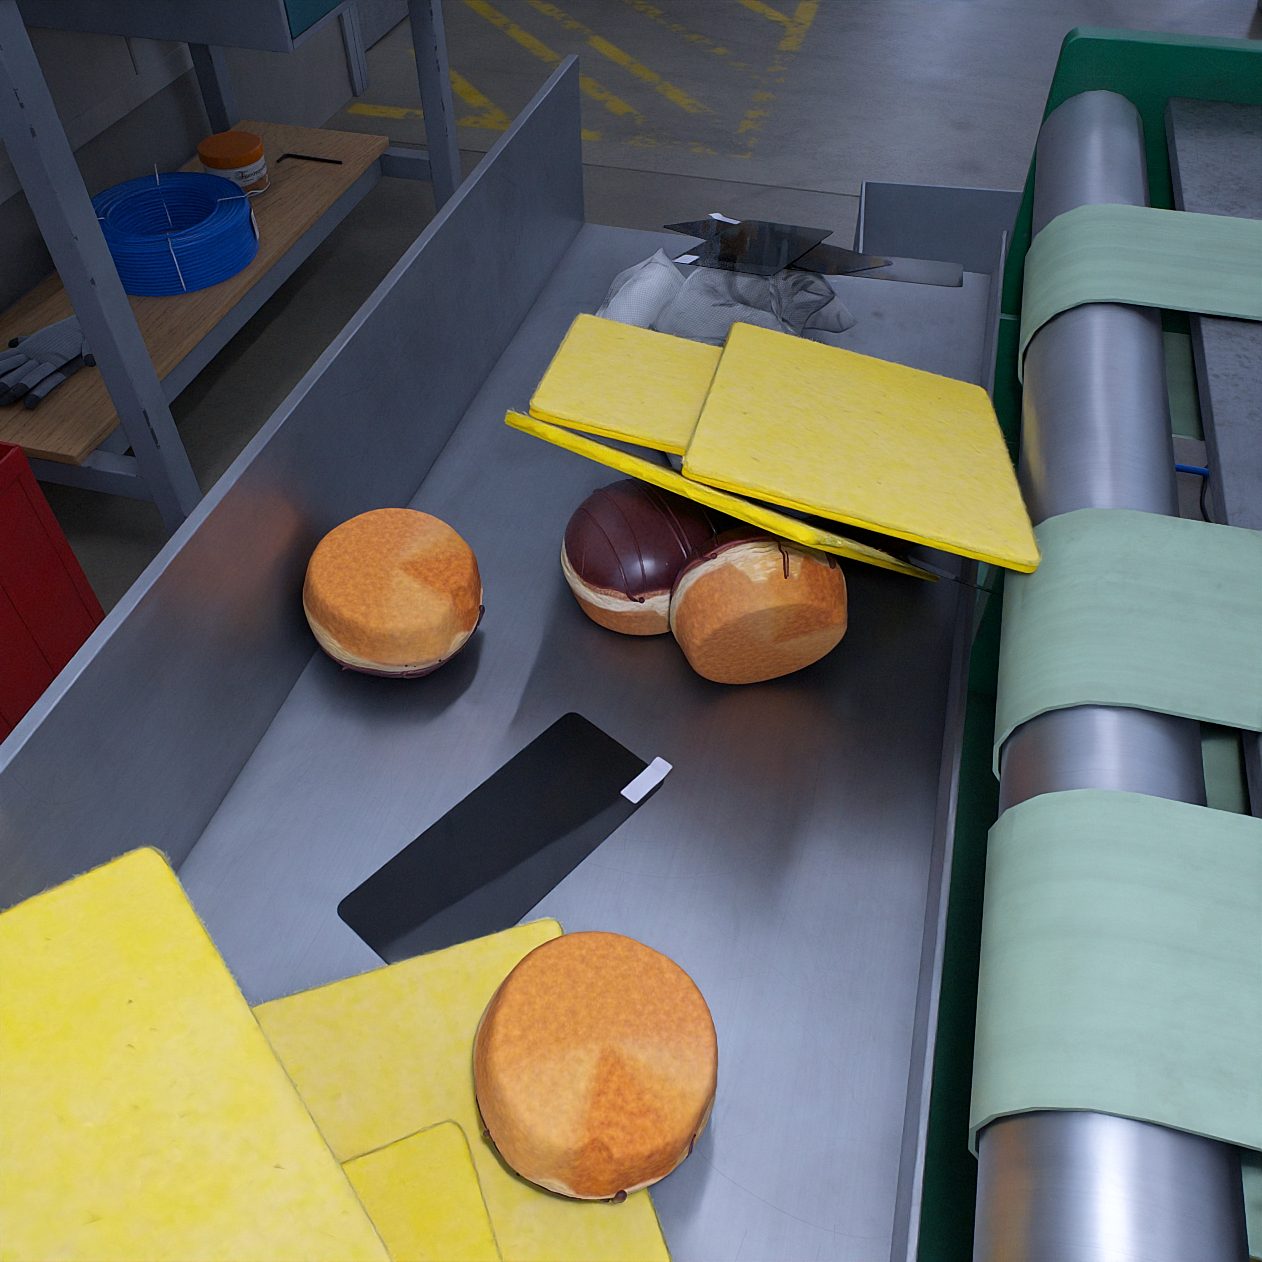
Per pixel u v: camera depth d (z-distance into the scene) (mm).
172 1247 328
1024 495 524
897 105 2690
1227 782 467
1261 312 573
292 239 1885
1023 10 3128
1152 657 412
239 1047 364
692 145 2548
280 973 469
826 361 617
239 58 2287
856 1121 426
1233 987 324
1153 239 626
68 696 407
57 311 1720
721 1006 458
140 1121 341
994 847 395
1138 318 582
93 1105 338
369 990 456
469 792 531
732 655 543
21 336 1639
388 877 500
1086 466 499
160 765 473
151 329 1682
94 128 1929
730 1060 443
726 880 498
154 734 464
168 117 2112
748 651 543
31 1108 330
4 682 1369
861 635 599
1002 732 429
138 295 1747
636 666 585
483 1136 416
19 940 351
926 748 547
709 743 550
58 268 1240
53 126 1142
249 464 495
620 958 402
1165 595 434
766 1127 425
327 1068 434
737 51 2936
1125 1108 302
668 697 571
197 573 472
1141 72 766
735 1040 448
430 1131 411
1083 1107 305
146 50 2019
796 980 465
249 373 1937
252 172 1951
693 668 552
